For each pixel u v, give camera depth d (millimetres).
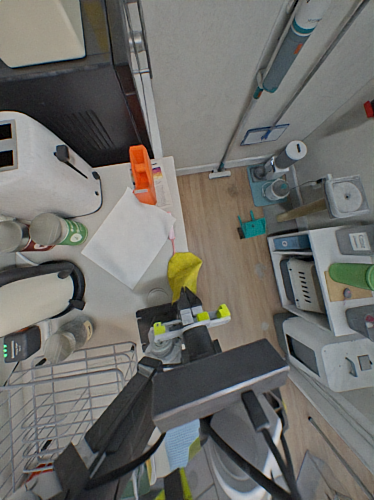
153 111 508
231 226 1315
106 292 390
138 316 375
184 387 103
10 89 239
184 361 200
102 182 418
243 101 747
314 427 1165
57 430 344
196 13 443
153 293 389
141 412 167
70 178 288
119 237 402
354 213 748
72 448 133
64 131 326
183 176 1359
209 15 450
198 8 434
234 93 699
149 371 198
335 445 1153
